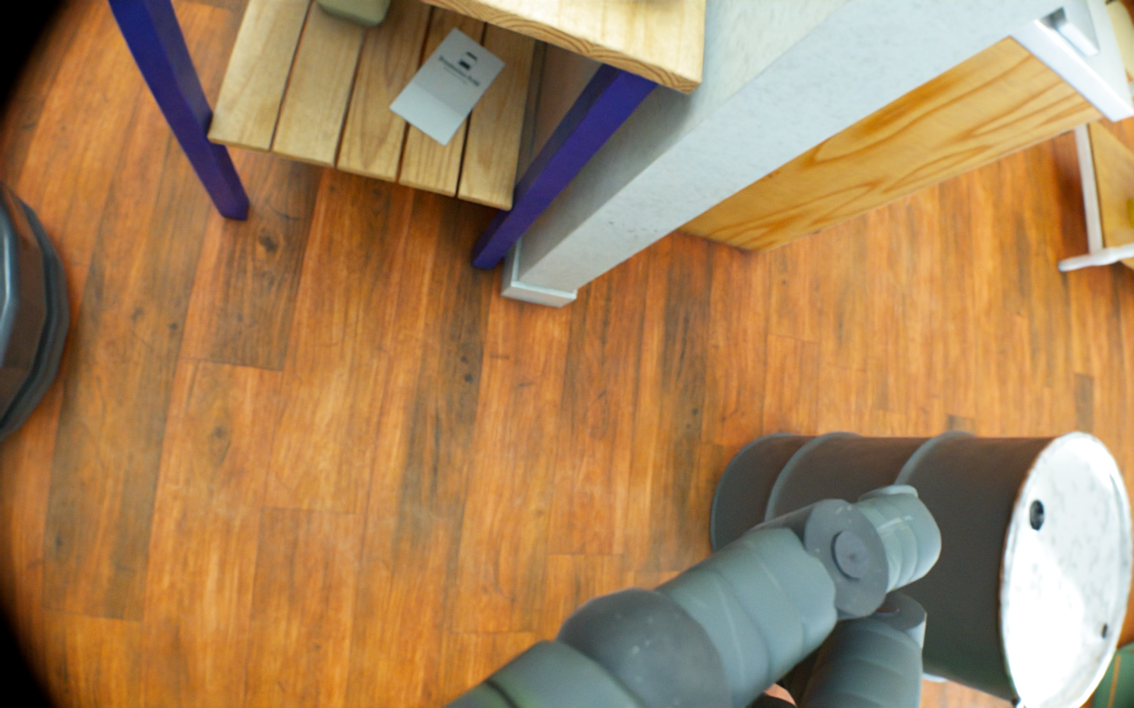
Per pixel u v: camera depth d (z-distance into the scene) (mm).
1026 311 2090
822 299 1630
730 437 1448
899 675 76
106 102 953
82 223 925
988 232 2033
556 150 708
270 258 1060
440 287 1190
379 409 1116
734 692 62
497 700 53
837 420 1605
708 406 1431
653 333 1388
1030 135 864
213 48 1044
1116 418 2360
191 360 987
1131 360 2493
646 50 493
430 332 1172
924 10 367
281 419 1041
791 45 427
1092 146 2156
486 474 1188
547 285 1164
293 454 1043
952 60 411
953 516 846
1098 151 2168
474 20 898
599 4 478
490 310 1228
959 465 908
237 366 1019
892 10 373
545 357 1268
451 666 1116
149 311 964
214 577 963
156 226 980
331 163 788
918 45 402
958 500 855
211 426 990
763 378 1512
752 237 1447
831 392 1606
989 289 1993
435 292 1184
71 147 922
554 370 1273
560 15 461
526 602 1193
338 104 798
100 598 878
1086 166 2167
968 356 1894
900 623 89
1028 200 2197
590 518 1272
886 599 97
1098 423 2273
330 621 1036
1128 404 2433
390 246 1156
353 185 1138
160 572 927
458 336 1194
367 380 1112
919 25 382
